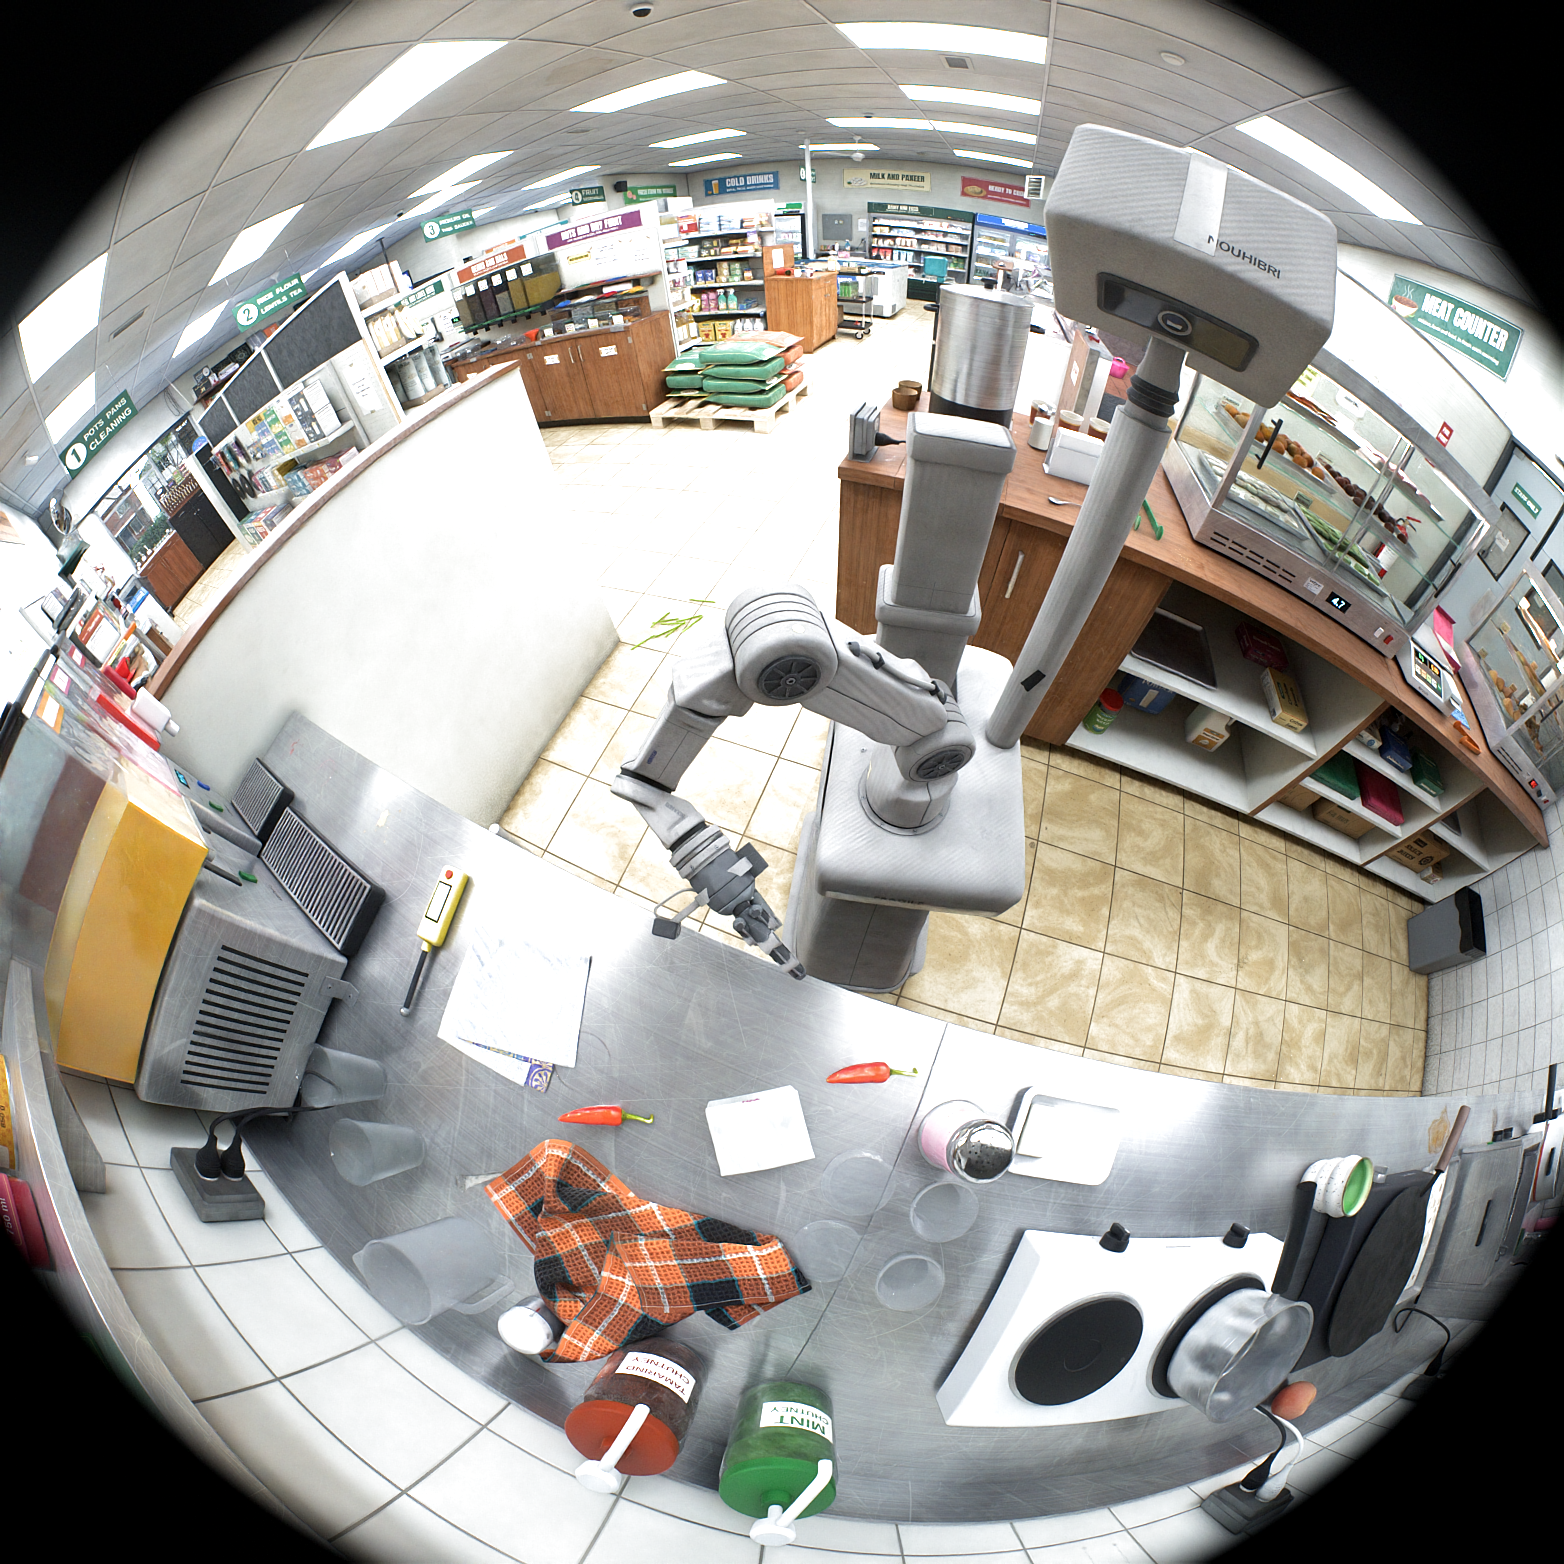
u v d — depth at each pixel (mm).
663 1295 336
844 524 1218
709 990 527
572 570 1613
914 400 1222
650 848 1581
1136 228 114
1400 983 970
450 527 1072
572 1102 464
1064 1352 219
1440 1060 631
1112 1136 393
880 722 446
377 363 1248
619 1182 416
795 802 1634
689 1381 250
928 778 526
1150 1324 215
